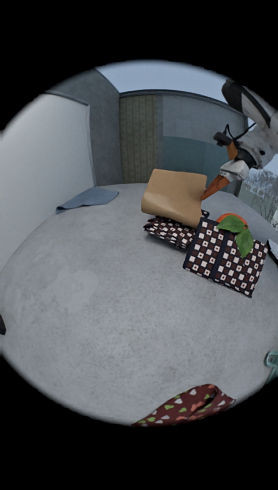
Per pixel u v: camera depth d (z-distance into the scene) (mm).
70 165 506
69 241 282
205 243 198
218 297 159
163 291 177
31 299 133
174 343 111
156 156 1769
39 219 379
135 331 127
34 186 299
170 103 885
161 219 264
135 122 1268
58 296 155
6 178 121
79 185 660
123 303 161
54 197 457
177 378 67
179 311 149
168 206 241
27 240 295
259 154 93
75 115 290
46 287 164
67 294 162
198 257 199
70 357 77
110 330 125
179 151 1640
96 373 67
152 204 246
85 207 480
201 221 205
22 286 148
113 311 149
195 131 1276
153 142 1568
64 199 544
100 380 59
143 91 647
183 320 137
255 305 128
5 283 130
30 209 311
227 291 164
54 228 347
